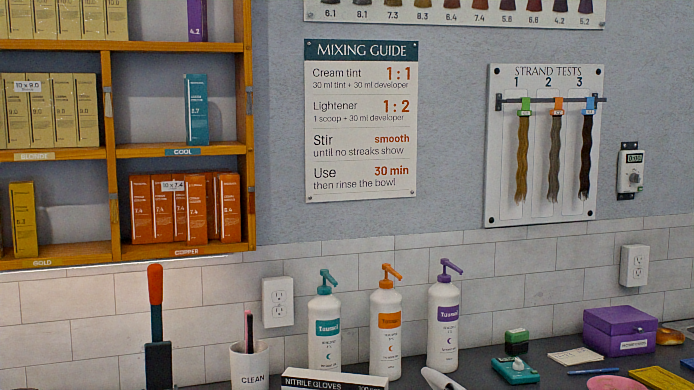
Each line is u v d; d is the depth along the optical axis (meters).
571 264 1.983
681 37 1.991
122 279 1.589
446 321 1.729
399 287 1.819
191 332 1.660
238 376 1.585
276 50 1.627
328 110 1.685
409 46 1.725
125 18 1.404
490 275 1.902
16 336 1.535
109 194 1.422
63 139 1.440
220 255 1.548
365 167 1.739
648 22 1.946
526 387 1.674
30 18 1.354
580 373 1.743
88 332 1.583
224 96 1.598
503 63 1.822
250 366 1.575
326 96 1.678
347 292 1.773
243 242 1.543
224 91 1.596
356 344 1.805
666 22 1.966
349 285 1.772
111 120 1.407
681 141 2.049
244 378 1.580
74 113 1.439
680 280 2.122
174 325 1.644
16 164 1.481
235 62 1.580
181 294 1.638
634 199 2.028
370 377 1.459
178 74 1.558
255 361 1.576
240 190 1.605
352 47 1.679
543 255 1.947
